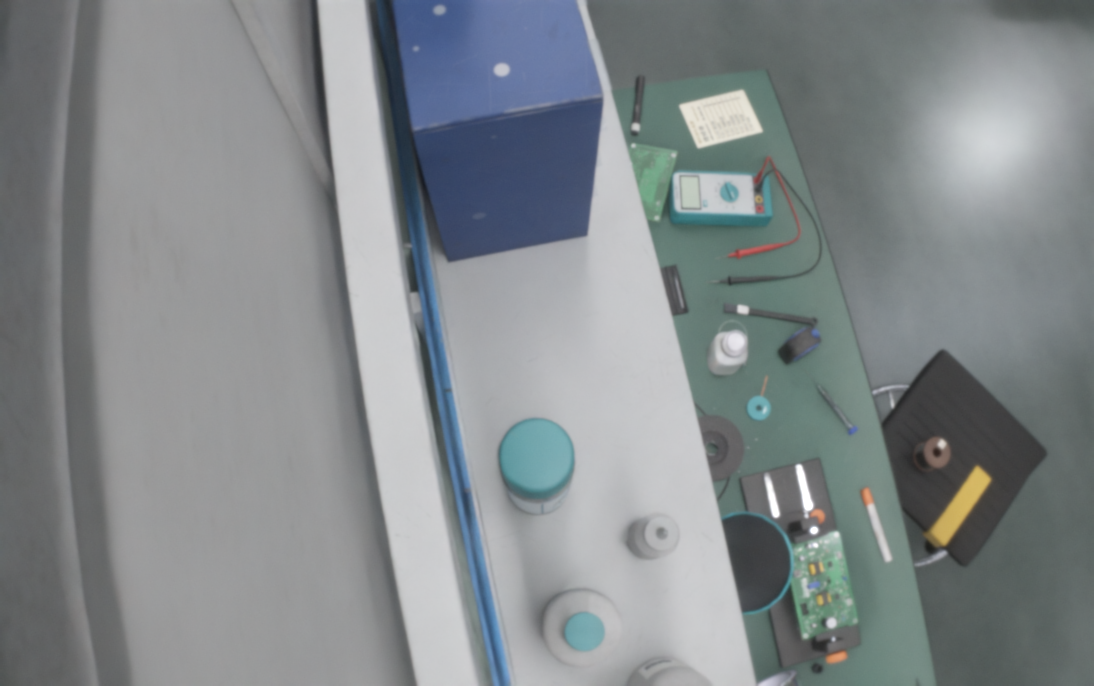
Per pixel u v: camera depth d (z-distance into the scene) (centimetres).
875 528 142.4
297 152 65.1
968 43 261.9
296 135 65.8
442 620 54.0
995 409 171.7
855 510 144.5
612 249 97.5
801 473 143.8
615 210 98.8
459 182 78.7
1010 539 216.4
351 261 60.7
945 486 169.3
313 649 41.9
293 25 71.2
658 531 77.4
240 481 36.9
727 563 88.0
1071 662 205.7
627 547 88.5
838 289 155.8
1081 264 239.7
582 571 87.8
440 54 70.1
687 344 152.7
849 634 136.8
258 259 47.9
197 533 30.2
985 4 267.4
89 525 21.8
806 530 139.9
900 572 141.4
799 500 143.3
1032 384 228.8
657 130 164.4
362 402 75.3
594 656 72.2
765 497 143.5
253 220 48.1
